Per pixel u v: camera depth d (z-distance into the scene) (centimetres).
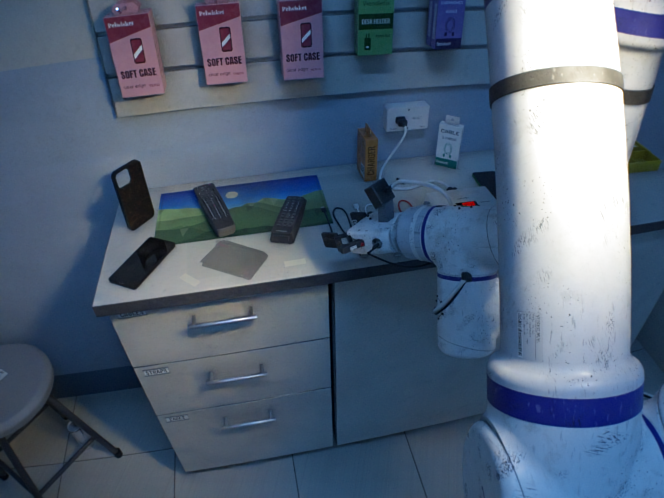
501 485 41.5
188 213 118.8
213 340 111.1
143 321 102.9
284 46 104.9
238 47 104.8
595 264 40.4
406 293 114.8
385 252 86.4
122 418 169.1
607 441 39.4
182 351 111.3
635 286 135.6
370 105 128.3
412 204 121.2
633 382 40.2
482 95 133.1
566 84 40.3
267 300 106.6
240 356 116.5
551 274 41.6
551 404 40.6
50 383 125.6
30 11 96.1
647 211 118.4
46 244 133.0
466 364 140.0
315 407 137.2
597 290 40.4
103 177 124.5
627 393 39.8
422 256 81.2
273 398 130.2
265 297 105.9
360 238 87.9
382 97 127.5
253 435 140.2
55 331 153.9
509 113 44.0
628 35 48.6
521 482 40.8
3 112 107.9
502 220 46.3
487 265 73.8
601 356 40.6
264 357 118.6
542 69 40.9
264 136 127.5
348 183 129.4
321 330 116.6
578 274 40.6
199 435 134.7
